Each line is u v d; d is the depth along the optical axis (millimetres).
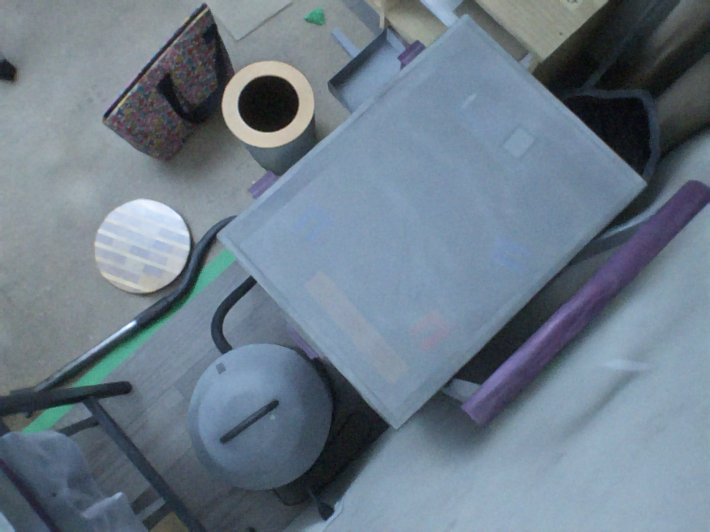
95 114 1791
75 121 1788
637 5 1526
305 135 1501
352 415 1618
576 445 557
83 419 1549
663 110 1516
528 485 568
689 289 665
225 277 1706
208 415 1213
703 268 686
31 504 1142
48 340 1679
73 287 1703
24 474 989
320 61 1814
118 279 1673
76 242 1725
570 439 579
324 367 1580
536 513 506
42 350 1674
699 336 542
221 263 1711
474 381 1211
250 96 1610
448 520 661
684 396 472
